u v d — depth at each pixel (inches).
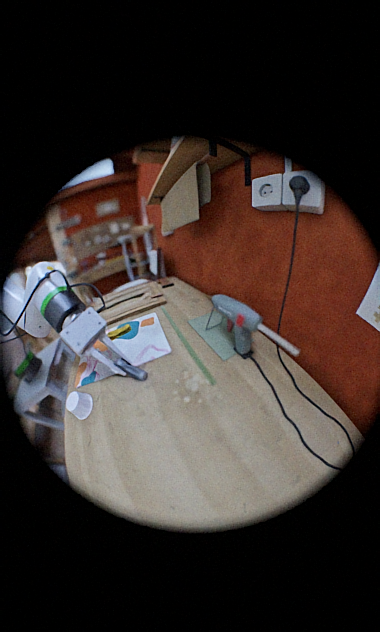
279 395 7.78
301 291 8.18
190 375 10.05
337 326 5.74
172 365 10.88
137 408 7.65
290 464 3.41
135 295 25.16
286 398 7.43
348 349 4.96
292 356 11.48
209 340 13.07
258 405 7.51
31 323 4.39
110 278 79.08
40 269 3.49
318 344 7.98
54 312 4.88
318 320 7.45
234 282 16.27
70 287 6.09
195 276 26.01
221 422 6.91
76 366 10.20
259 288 12.81
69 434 4.34
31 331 4.67
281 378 8.93
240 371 10.04
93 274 54.00
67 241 37.61
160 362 11.16
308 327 8.69
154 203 15.92
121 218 51.94
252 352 11.11
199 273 23.92
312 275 6.51
